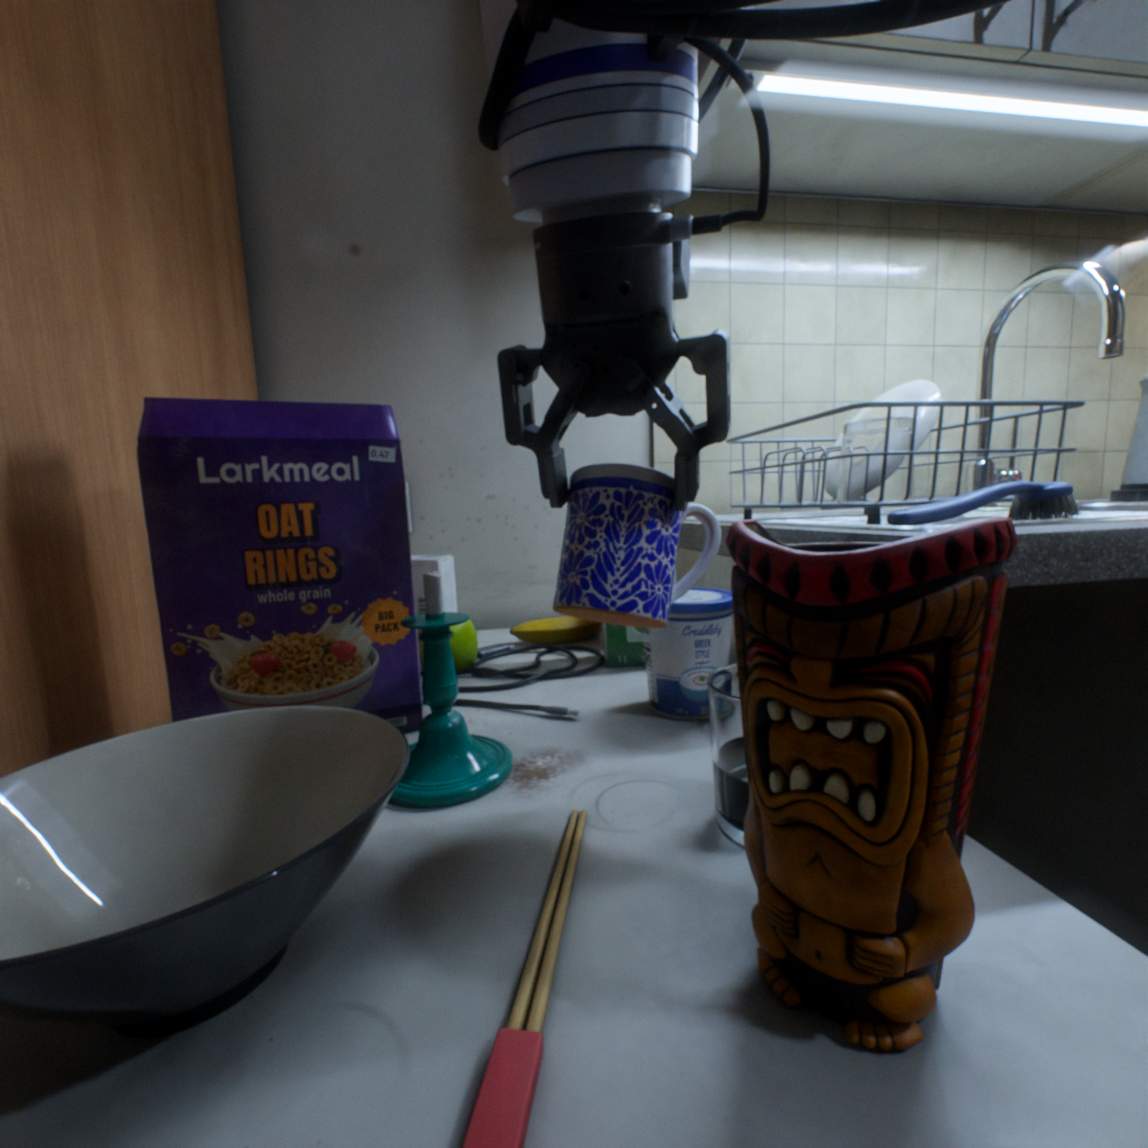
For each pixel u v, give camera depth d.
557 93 0.230
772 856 0.210
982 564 0.167
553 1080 0.188
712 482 0.956
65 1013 0.167
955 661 0.168
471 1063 0.195
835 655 0.173
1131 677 0.528
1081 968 0.224
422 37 0.811
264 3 0.773
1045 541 0.371
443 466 0.887
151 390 0.545
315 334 0.833
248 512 0.427
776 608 0.187
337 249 0.825
